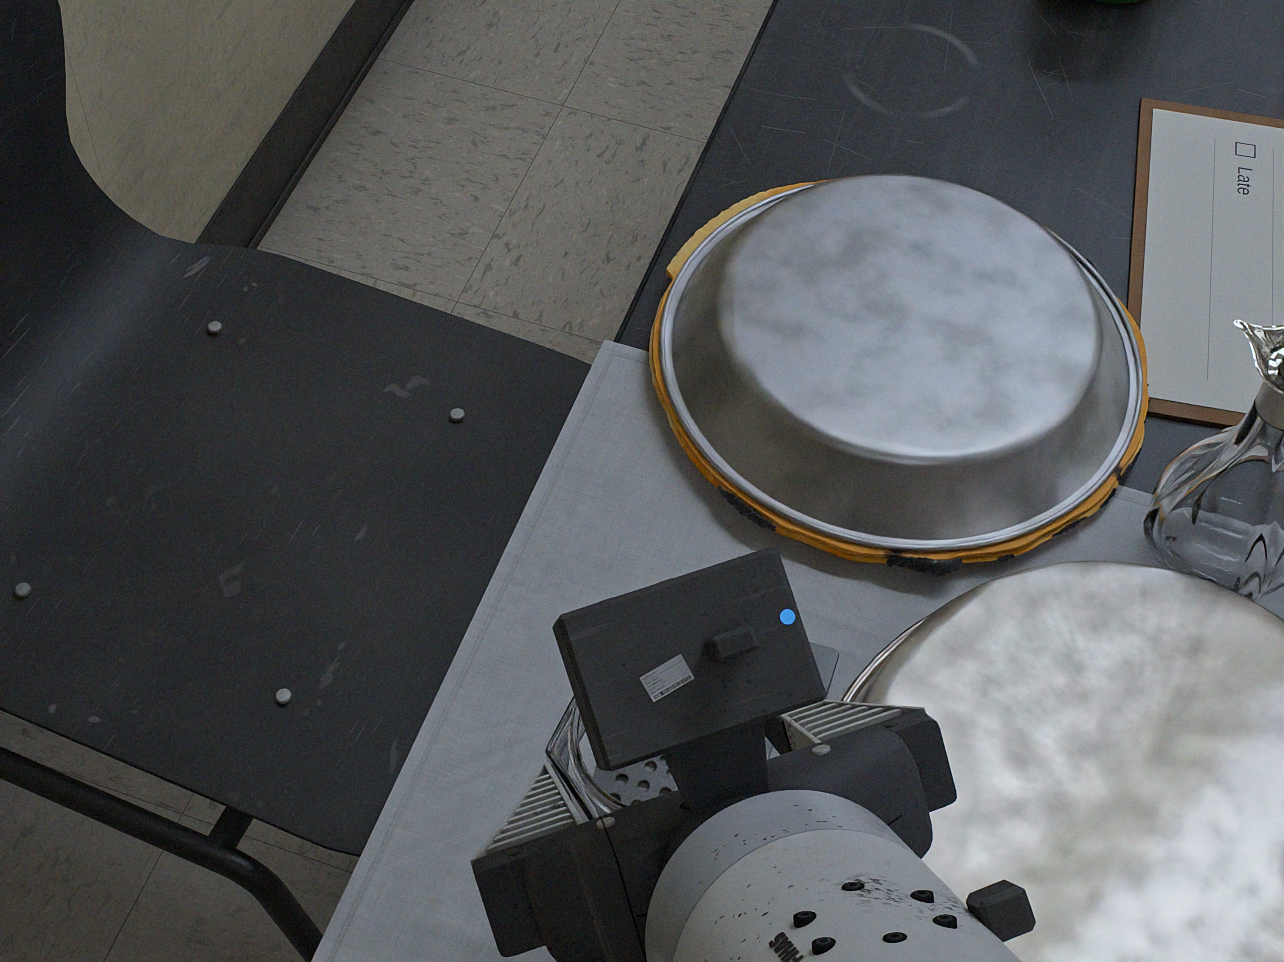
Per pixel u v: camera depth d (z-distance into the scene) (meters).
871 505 0.904
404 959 0.800
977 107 1.102
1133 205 1.060
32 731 1.696
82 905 1.603
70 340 1.352
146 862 1.627
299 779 1.173
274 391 1.350
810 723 0.660
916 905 0.445
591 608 0.551
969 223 0.984
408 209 2.068
